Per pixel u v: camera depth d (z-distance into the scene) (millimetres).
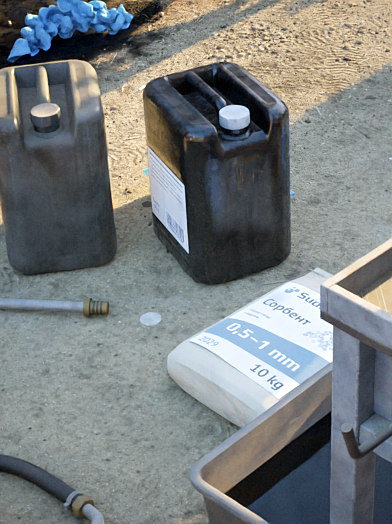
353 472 1565
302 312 2620
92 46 3884
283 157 2759
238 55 3789
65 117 2810
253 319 2603
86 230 2871
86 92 2805
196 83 2823
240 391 2434
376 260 1482
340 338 1471
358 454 1327
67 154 2759
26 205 2812
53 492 2333
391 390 1491
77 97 2784
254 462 2312
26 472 2371
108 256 2932
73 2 3928
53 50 3875
